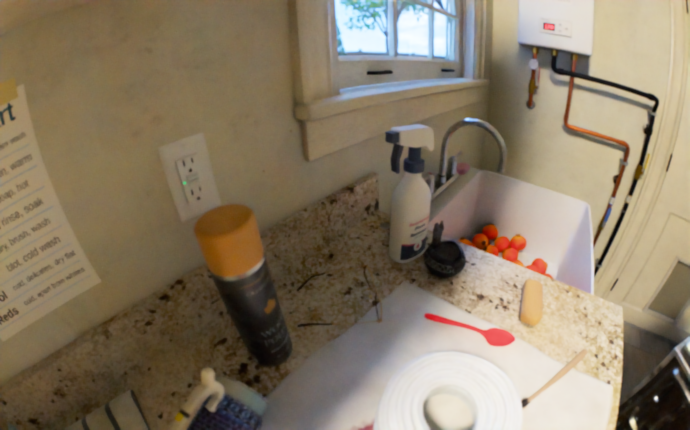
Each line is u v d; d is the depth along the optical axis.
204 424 0.209
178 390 0.306
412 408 0.251
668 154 0.742
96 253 0.269
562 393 0.263
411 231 0.501
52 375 0.205
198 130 0.340
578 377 0.275
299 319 0.432
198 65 0.306
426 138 0.445
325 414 0.293
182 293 0.367
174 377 0.324
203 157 0.353
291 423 0.282
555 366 0.303
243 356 0.368
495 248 1.013
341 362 0.361
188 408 0.187
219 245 0.241
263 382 0.332
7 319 0.163
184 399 0.296
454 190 0.934
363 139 0.595
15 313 0.174
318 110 0.436
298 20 0.367
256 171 0.437
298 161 0.499
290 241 0.516
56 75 0.173
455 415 0.276
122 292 0.308
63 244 0.229
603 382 0.253
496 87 1.287
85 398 0.248
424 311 0.433
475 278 0.487
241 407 0.239
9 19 0.084
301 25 0.374
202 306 0.401
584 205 0.821
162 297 0.341
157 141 0.300
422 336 0.391
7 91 0.128
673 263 0.829
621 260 1.080
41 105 0.170
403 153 0.782
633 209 0.967
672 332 0.858
